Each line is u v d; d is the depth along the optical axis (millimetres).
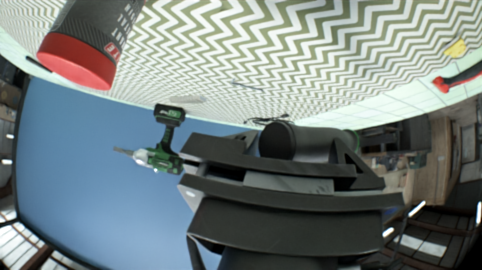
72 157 645
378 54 179
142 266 547
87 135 707
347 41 175
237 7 161
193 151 86
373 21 134
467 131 3237
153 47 253
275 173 73
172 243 647
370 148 2332
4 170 1743
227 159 80
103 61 107
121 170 709
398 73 205
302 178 69
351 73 240
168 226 676
